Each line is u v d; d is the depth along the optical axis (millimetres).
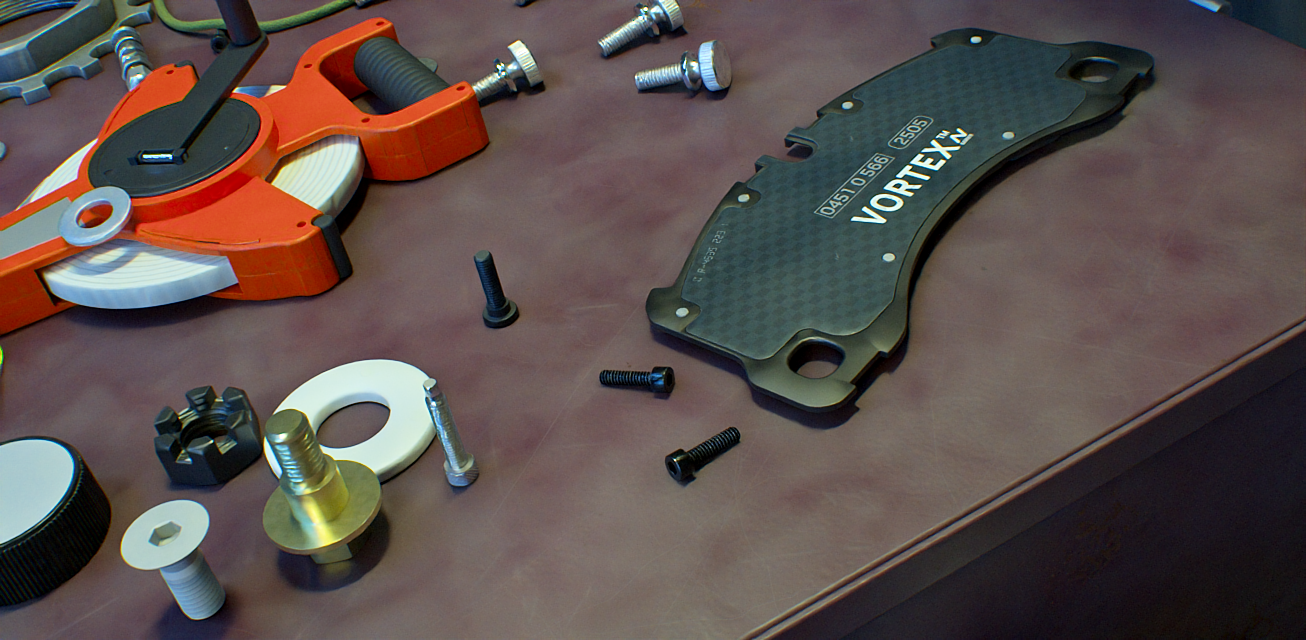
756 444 413
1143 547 452
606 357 454
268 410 465
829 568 373
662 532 393
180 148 535
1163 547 458
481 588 390
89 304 515
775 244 470
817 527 385
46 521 411
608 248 498
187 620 401
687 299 456
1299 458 472
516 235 515
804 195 487
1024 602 435
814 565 375
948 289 449
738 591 373
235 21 581
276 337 494
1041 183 482
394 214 540
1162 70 520
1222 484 456
